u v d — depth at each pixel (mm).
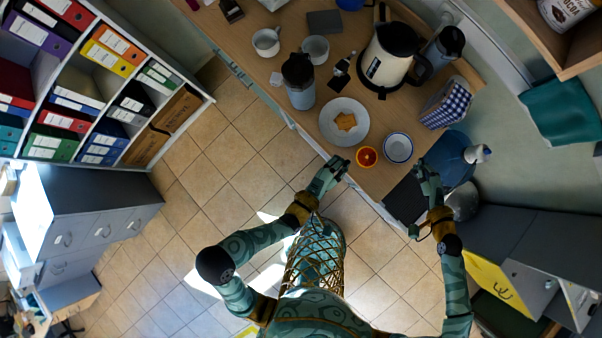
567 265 488
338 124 781
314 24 800
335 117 795
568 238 561
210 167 1737
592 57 168
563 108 407
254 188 1701
